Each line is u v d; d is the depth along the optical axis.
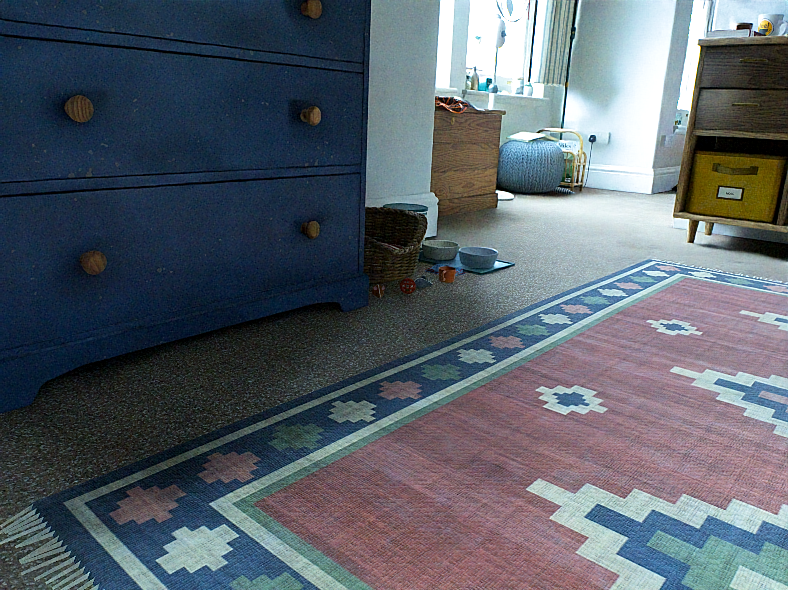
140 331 1.054
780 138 2.185
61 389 0.995
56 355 0.953
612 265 2.038
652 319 1.464
